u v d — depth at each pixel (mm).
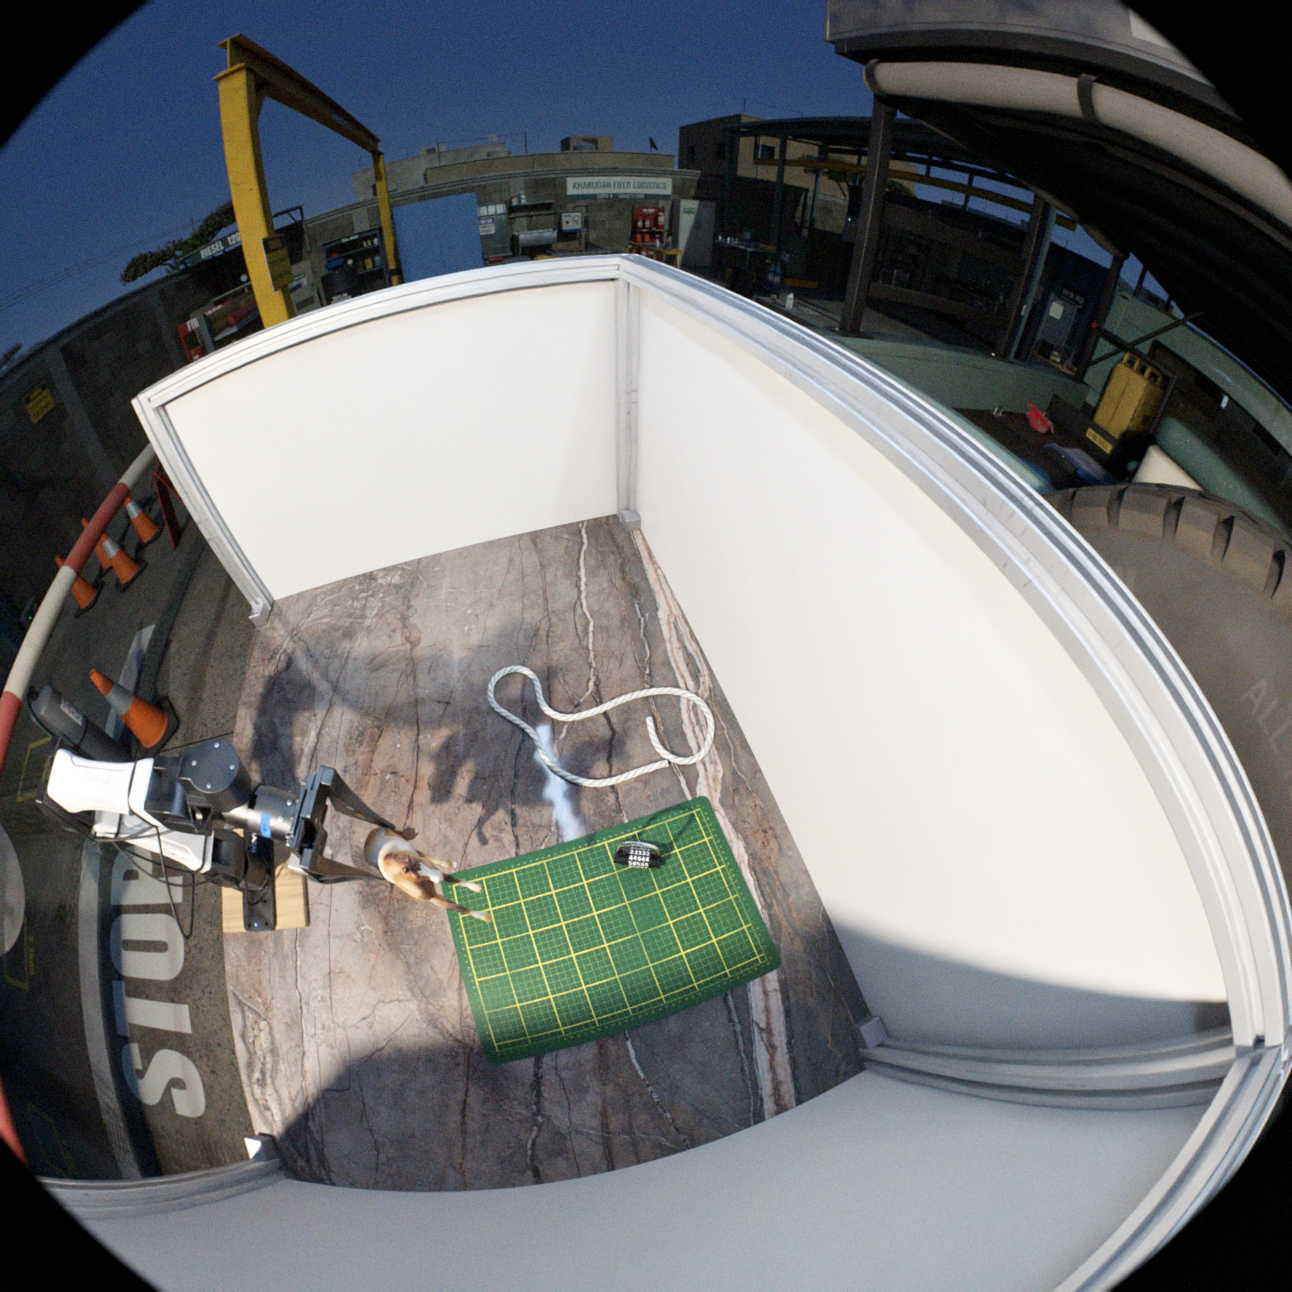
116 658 1837
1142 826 169
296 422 733
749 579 667
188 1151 478
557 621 974
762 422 521
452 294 646
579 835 708
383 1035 489
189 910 1132
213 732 1618
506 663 908
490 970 570
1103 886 195
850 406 330
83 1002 676
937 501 272
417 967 563
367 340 678
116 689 1313
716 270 7275
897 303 7828
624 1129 431
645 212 7351
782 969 576
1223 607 146
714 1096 461
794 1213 199
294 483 824
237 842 526
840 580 463
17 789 1160
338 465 840
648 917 628
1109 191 429
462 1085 457
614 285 750
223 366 555
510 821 718
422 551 1085
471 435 908
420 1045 488
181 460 647
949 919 363
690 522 831
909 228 766
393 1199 293
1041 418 1202
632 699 863
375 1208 258
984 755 313
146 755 1477
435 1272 143
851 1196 193
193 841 458
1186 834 118
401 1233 208
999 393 1193
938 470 272
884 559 391
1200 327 1004
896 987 455
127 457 3449
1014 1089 208
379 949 572
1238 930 69
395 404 795
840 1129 327
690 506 812
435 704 847
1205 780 110
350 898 616
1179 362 828
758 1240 173
